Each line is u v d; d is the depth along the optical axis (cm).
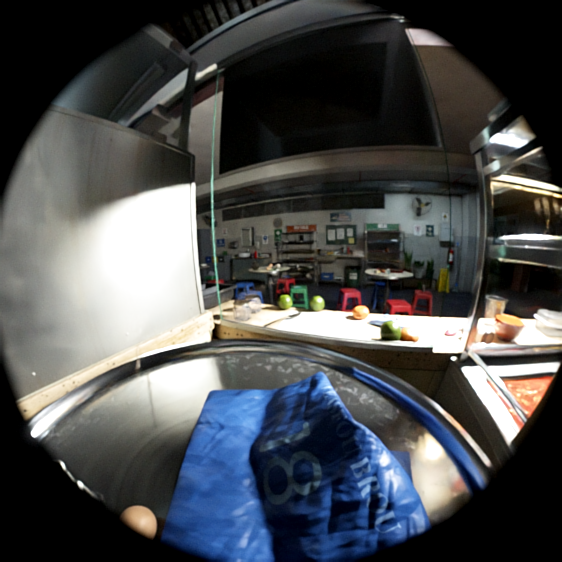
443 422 17.8
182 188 52.8
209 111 146.9
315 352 44.0
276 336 62.2
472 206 297.8
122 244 36.9
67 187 21.9
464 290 344.4
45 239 19.7
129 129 30.9
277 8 23.5
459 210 334.8
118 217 34.9
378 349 49.1
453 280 375.6
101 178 28.6
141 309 42.9
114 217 33.9
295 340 59.6
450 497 8.4
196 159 257.7
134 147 34.2
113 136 28.0
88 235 28.5
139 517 6.8
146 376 34.5
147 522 6.8
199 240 614.7
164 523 8.2
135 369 35.1
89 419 18.8
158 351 41.1
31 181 14.7
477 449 11.1
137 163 36.4
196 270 62.2
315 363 42.3
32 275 17.7
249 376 38.2
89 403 22.1
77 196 24.5
